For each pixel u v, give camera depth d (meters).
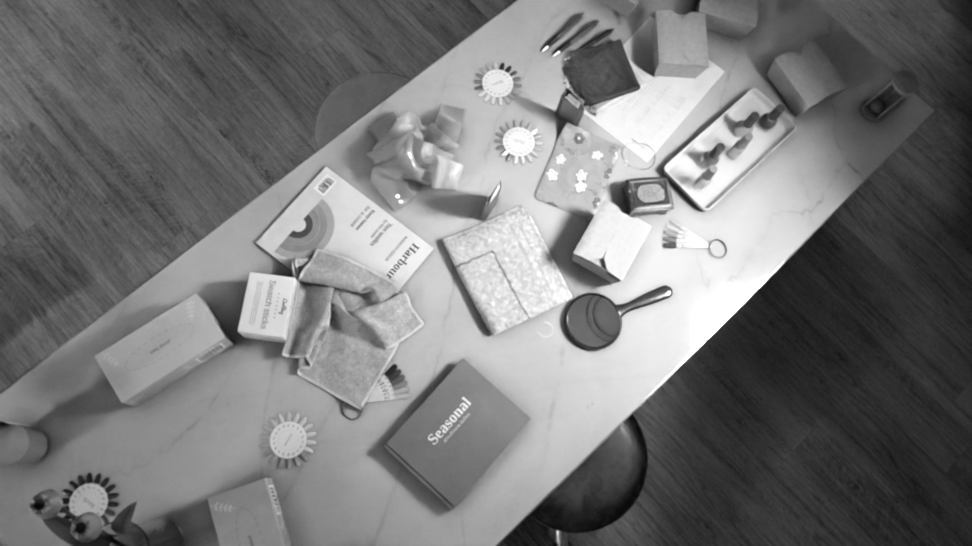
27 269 2.185
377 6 2.509
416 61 2.463
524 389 1.413
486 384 1.387
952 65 2.617
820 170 1.585
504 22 1.626
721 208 1.544
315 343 1.396
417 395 1.395
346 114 1.897
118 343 1.312
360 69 2.440
